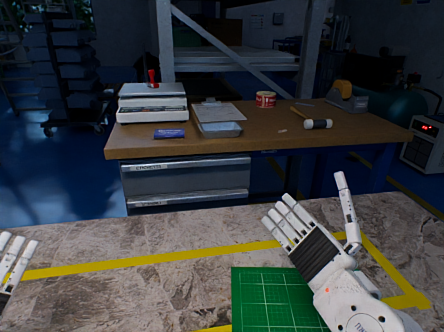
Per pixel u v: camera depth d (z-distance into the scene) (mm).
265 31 9196
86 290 622
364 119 1330
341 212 894
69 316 568
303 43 1710
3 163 2877
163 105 1262
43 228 802
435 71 3150
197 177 1133
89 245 745
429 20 3174
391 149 1249
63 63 3305
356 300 352
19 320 559
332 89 1534
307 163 2996
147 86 1352
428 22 3187
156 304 595
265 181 2642
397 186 2608
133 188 1103
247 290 626
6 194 2378
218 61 1802
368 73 3387
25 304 590
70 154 3090
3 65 7831
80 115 3727
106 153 980
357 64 3571
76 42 3048
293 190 2112
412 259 721
